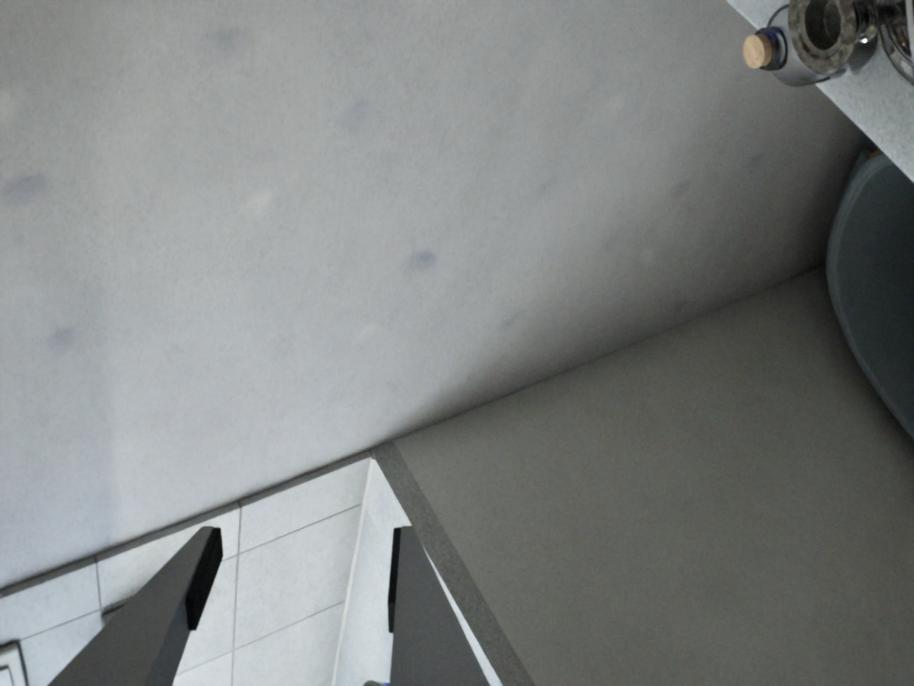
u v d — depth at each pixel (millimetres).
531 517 1024
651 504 1068
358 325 915
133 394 802
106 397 786
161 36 635
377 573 1081
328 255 842
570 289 1079
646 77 947
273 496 974
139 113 658
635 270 1133
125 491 861
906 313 1292
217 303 800
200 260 764
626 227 1073
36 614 870
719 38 977
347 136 779
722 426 1168
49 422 765
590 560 1004
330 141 772
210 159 716
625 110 957
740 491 1107
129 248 718
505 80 842
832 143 1239
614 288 1129
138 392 804
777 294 1358
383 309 922
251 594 1050
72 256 691
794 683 954
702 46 968
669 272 1180
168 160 694
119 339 761
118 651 193
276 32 686
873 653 996
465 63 805
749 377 1234
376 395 990
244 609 1059
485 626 930
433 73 792
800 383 1249
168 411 837
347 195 815
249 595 1049
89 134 644
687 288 1228
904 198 1254
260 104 714
